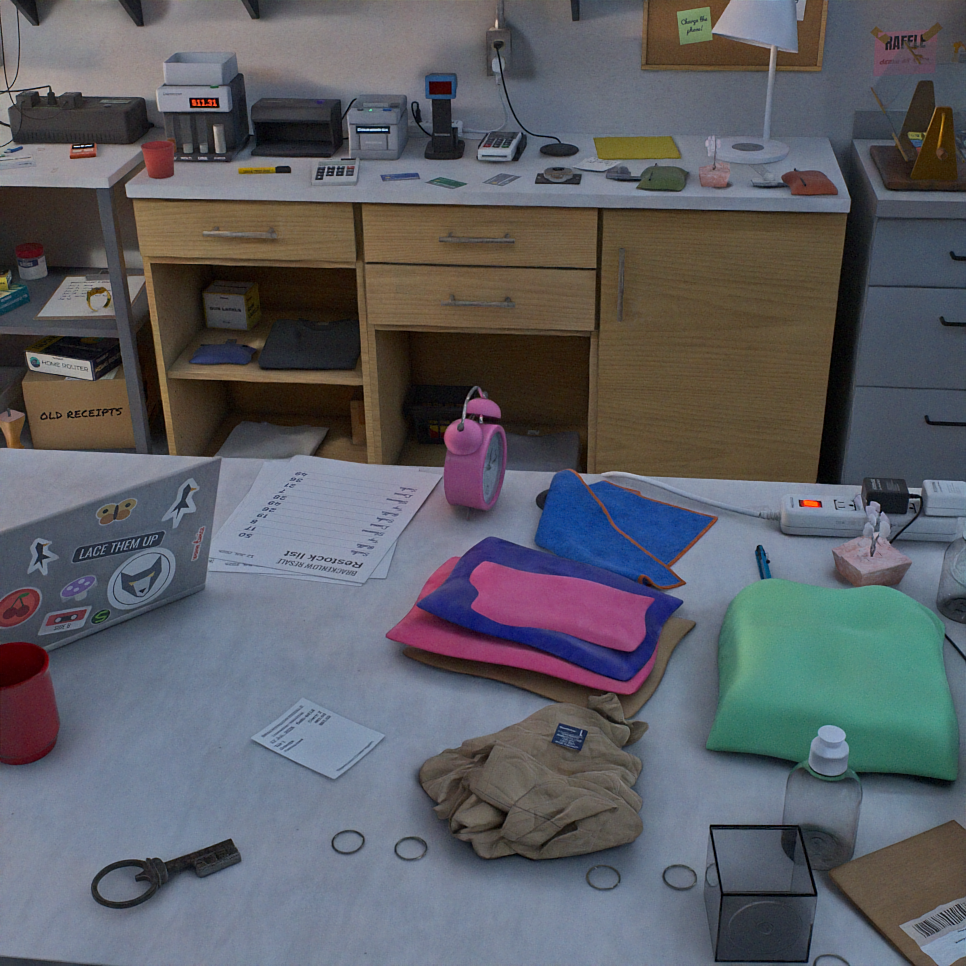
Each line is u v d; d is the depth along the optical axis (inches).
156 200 122.95
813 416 125.09
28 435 146.49
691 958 44.42
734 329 122.03
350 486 72.31
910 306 118.96
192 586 63.25
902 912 45.70
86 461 75.48
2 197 144.98
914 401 123.10
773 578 59.40
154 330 129.98
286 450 142.62
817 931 45.32
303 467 74.23
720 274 119.77
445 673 58.02
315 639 60.35
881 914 45.63
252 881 47.72
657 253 119.57
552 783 48.38
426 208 120.20
